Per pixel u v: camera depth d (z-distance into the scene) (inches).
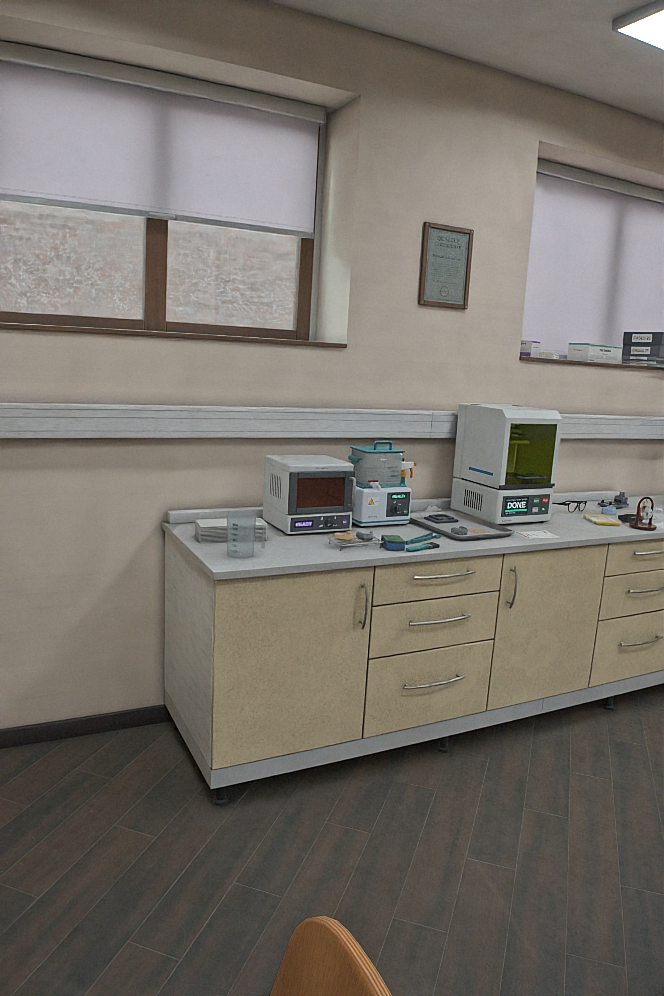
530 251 136.09
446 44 106.66
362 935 70.51
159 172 103.25
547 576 106.95
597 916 74.28
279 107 108.04
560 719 118.01
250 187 109.70
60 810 87.01
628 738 112.61
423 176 112.49
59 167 97.14
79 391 95.64
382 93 106.62
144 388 99.48
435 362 120.29
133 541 103.01
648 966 67.65
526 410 112.41
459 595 100.27
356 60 103.75
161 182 103.66
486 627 103.35
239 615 85.07
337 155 112.61
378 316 113.76
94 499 99.34
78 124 97.09
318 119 111.18
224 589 83.53
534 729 114.30
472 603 101.22
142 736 105.58
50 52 92.66
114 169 100.41
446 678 101.81
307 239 117.90
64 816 85.93
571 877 80.27
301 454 112.41
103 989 62.08
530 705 111.22
